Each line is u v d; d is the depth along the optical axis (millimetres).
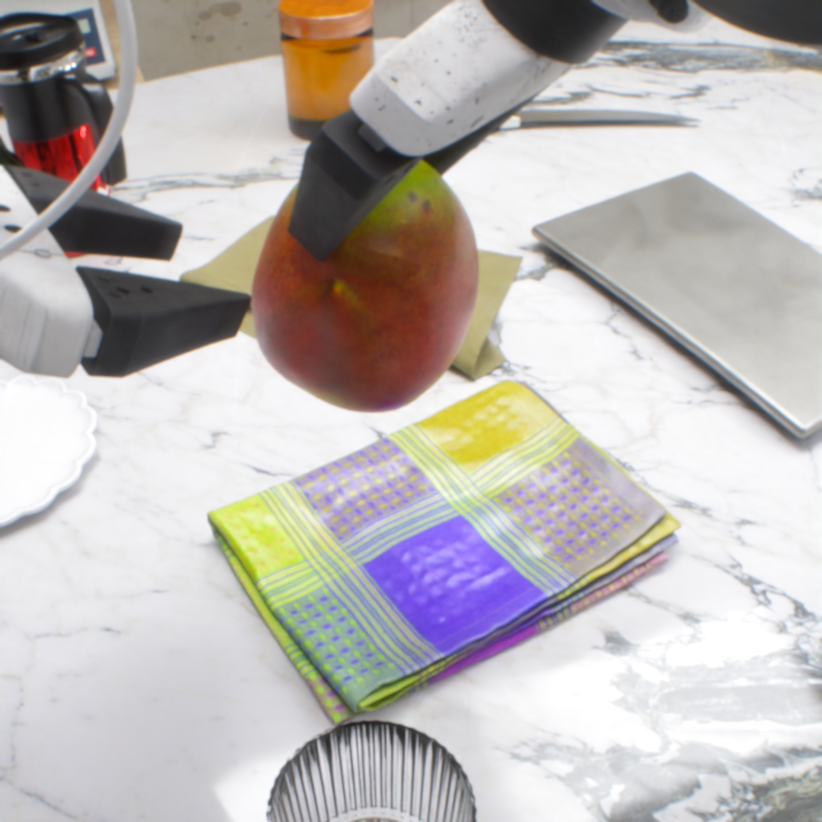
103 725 537
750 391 640
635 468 625
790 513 602
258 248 768
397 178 308
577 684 539
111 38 1320
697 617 560
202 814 506
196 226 799
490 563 572
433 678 538
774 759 509
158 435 657
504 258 753
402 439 625
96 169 239
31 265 298
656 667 543
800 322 677
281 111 917
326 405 665
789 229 785
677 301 690
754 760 509
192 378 687
